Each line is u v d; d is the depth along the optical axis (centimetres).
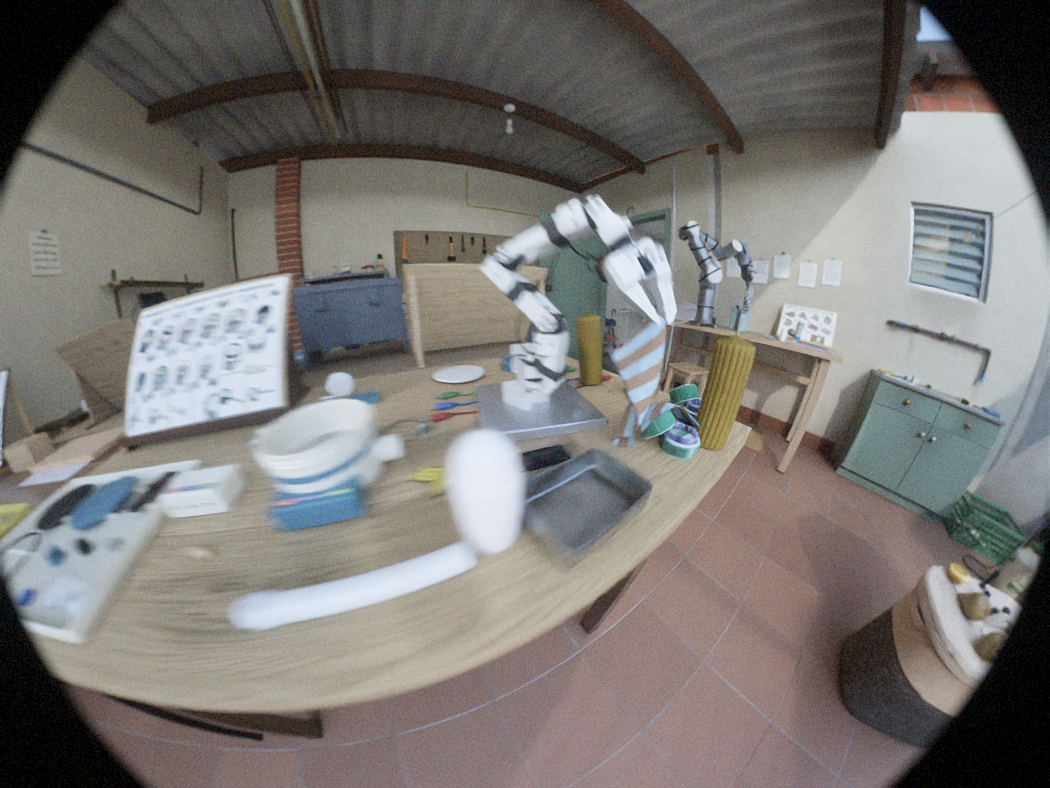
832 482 81.4
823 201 75.7
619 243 23.1
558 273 275.2
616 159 188.4
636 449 26.5
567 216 23.6
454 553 13.0
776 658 25.9
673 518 16.6
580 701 33.5
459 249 257.0
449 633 9.5
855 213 58.3
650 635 48.3
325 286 58.1
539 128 166.9
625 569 13.6
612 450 26.7
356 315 65.6
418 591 11.7
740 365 20.4
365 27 42.4
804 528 64.4
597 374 45.9
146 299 24.0
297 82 51.3
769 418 151.5
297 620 7.3
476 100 114.1
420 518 17.6
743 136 102.2
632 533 15.9
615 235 22.0
